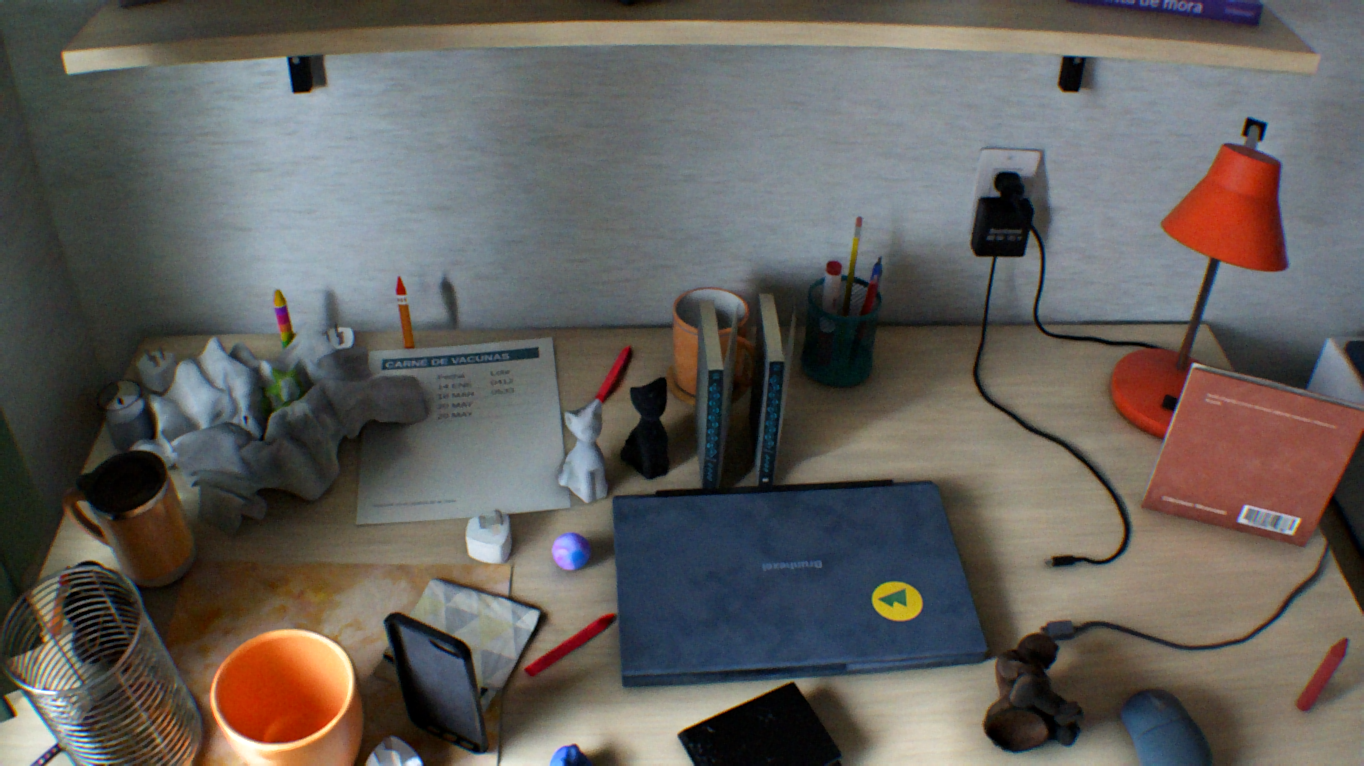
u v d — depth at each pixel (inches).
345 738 34.37
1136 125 50.01
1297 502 43.46
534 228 52.59
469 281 54.29
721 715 38.19
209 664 39.68
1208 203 37.07
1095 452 49.15
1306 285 56.07
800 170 51.17
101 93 46.93
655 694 39.61
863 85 48.60
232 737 33.11
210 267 53.09
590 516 46.07
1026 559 44.45
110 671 31.57
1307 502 43.27
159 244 52.11
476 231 52.56
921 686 39.88
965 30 36.35
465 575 43.45
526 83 48.01
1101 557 44.48
